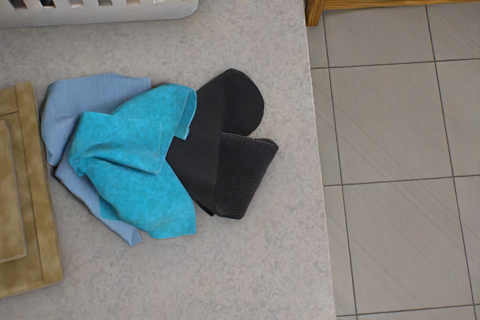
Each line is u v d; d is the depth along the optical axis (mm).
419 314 1512
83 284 620
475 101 1661
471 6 1734
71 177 627
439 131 1635
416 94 1660
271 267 631
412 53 1690
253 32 698
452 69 1682
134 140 637
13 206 607
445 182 1600
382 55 1685
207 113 659
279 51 693
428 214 1577
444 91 1665
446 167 1611
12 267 606
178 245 633
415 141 1626
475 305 1523
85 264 625
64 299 615
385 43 1695
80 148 618
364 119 1636
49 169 649
